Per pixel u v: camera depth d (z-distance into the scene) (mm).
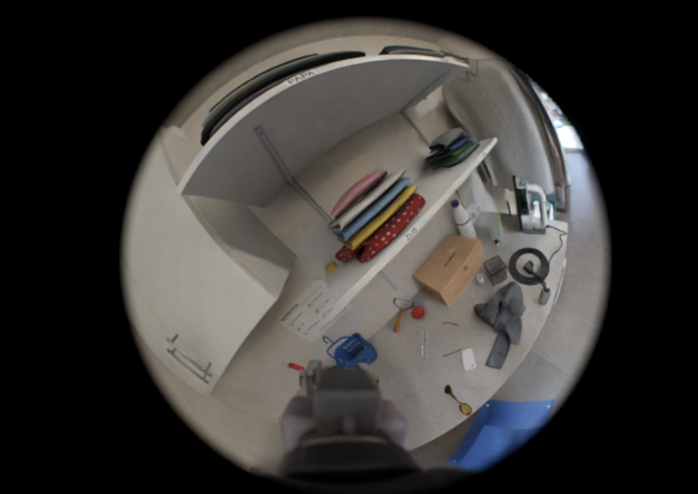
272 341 582
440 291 513
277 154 239
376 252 312
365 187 310
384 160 536
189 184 87
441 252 648
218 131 77
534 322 252
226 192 189
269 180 318
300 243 527
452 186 318
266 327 557
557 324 431
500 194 852
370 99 252
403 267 694
